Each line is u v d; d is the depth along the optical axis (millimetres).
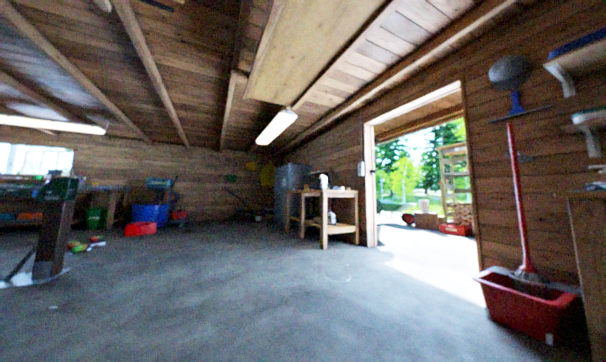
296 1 776
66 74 1567
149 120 2702
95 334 763
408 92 1757
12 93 2011
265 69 1203
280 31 920
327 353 685
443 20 1181
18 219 2526
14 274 1207
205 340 739
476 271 1451
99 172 3290
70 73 1553
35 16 1158
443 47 1281
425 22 1194
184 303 984
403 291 1135
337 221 2419
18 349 686
